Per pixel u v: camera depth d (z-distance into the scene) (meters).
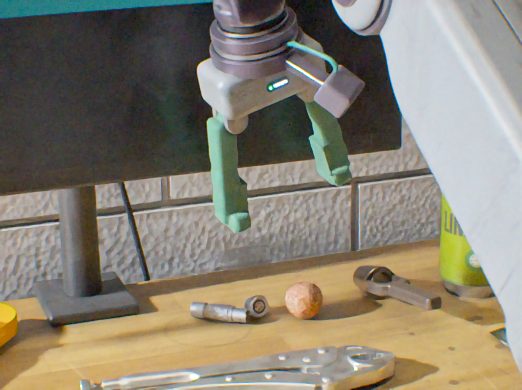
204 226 1.136
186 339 0.957
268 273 1.102
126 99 0.901
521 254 0.468
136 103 0.905
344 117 0.973
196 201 1.133
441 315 0.995
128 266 1.119
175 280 1.089
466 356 0.914
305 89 0.865
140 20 0.888
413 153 1.198
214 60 0.840
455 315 0.995
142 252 1.103
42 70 0.871
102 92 0.892
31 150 0.885
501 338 0.945
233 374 0.872
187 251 1.137
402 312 1.004
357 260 1.132
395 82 0.556
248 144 0.948
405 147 1.193
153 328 0.980
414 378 0.878
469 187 0.501
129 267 1.119
